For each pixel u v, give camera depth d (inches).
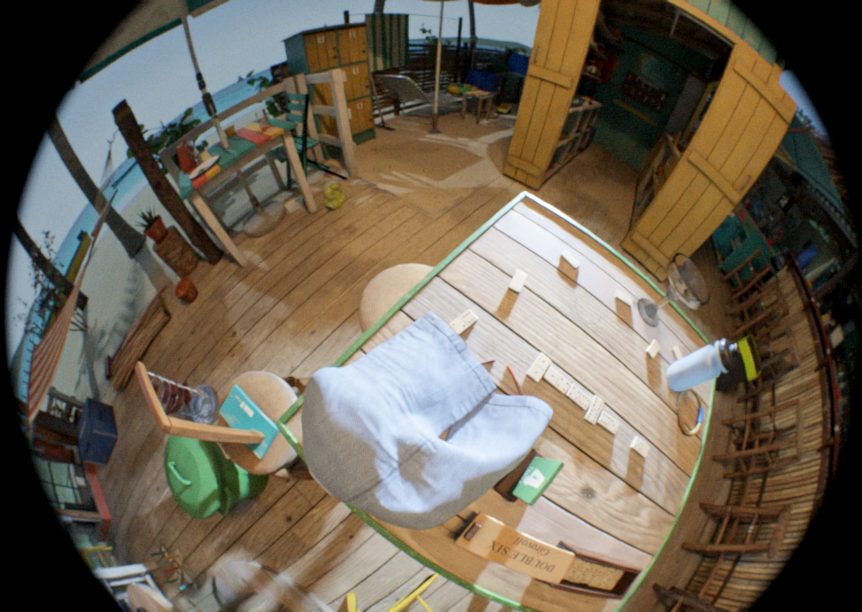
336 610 19.85
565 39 28.35
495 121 108.47
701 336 17.61
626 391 15.31
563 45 30.18
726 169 22.31
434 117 86.96
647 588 16.57
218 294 50.48
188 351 42.24
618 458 12.87
